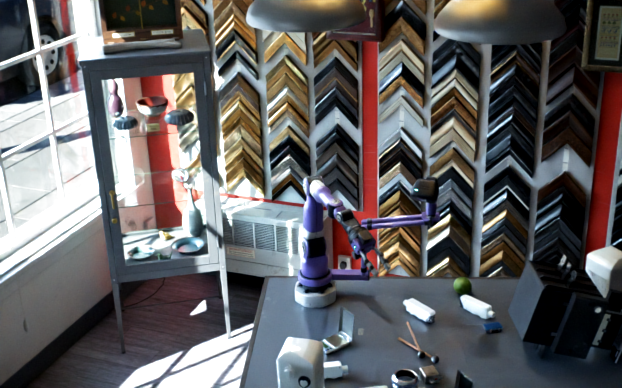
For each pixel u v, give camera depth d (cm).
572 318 258.7
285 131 446.9
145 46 383.9
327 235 455.6
